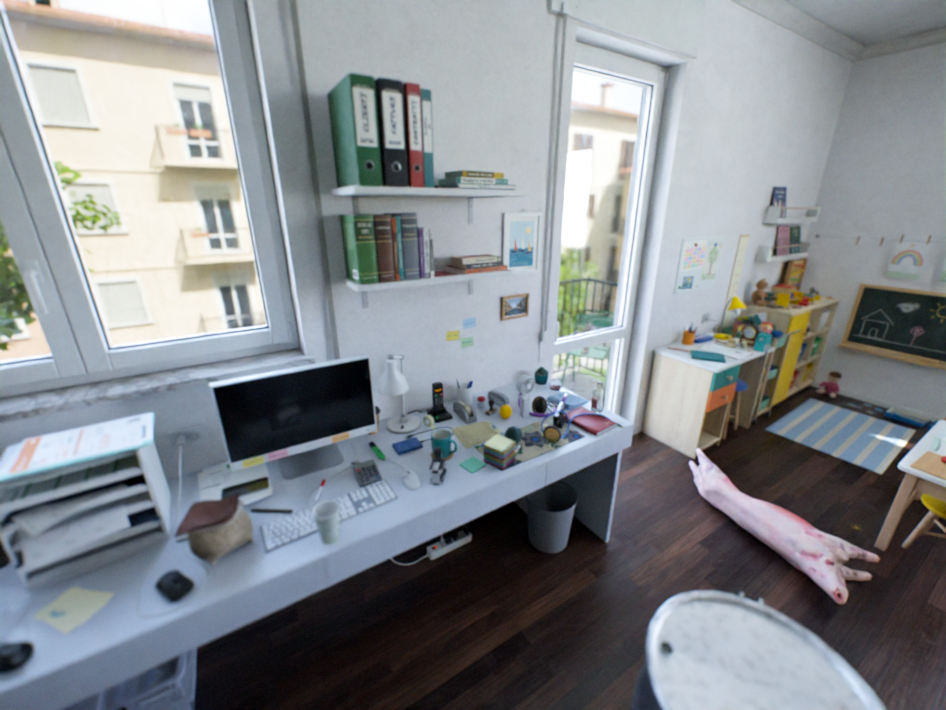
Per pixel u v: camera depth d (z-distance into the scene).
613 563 2.063
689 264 2.960
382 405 1.928
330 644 1.681
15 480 1.032
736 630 1.018
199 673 1.574
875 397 3.707
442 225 1.826
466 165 1.804
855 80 3.437
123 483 1.187
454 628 1.745
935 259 3.238
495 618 1.788
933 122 3.115
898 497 2.038
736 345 3.101
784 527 2.059
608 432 1.834
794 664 0.941
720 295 3.353
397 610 1.823
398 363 1.909
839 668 0.926
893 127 3.300
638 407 3.168
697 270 3.041
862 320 3.678
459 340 2.060
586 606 1.841
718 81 2.561
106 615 1.011
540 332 2.353
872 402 3.724
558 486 2.236
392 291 1.788
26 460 1.077
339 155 1.437
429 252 1.617
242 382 1.386
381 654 1.643
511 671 1.583
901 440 3.134
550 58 1.875
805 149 3.419
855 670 1.580
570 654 1.643
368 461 1.602
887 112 3.313
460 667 1.597
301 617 1.792
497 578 1.981
